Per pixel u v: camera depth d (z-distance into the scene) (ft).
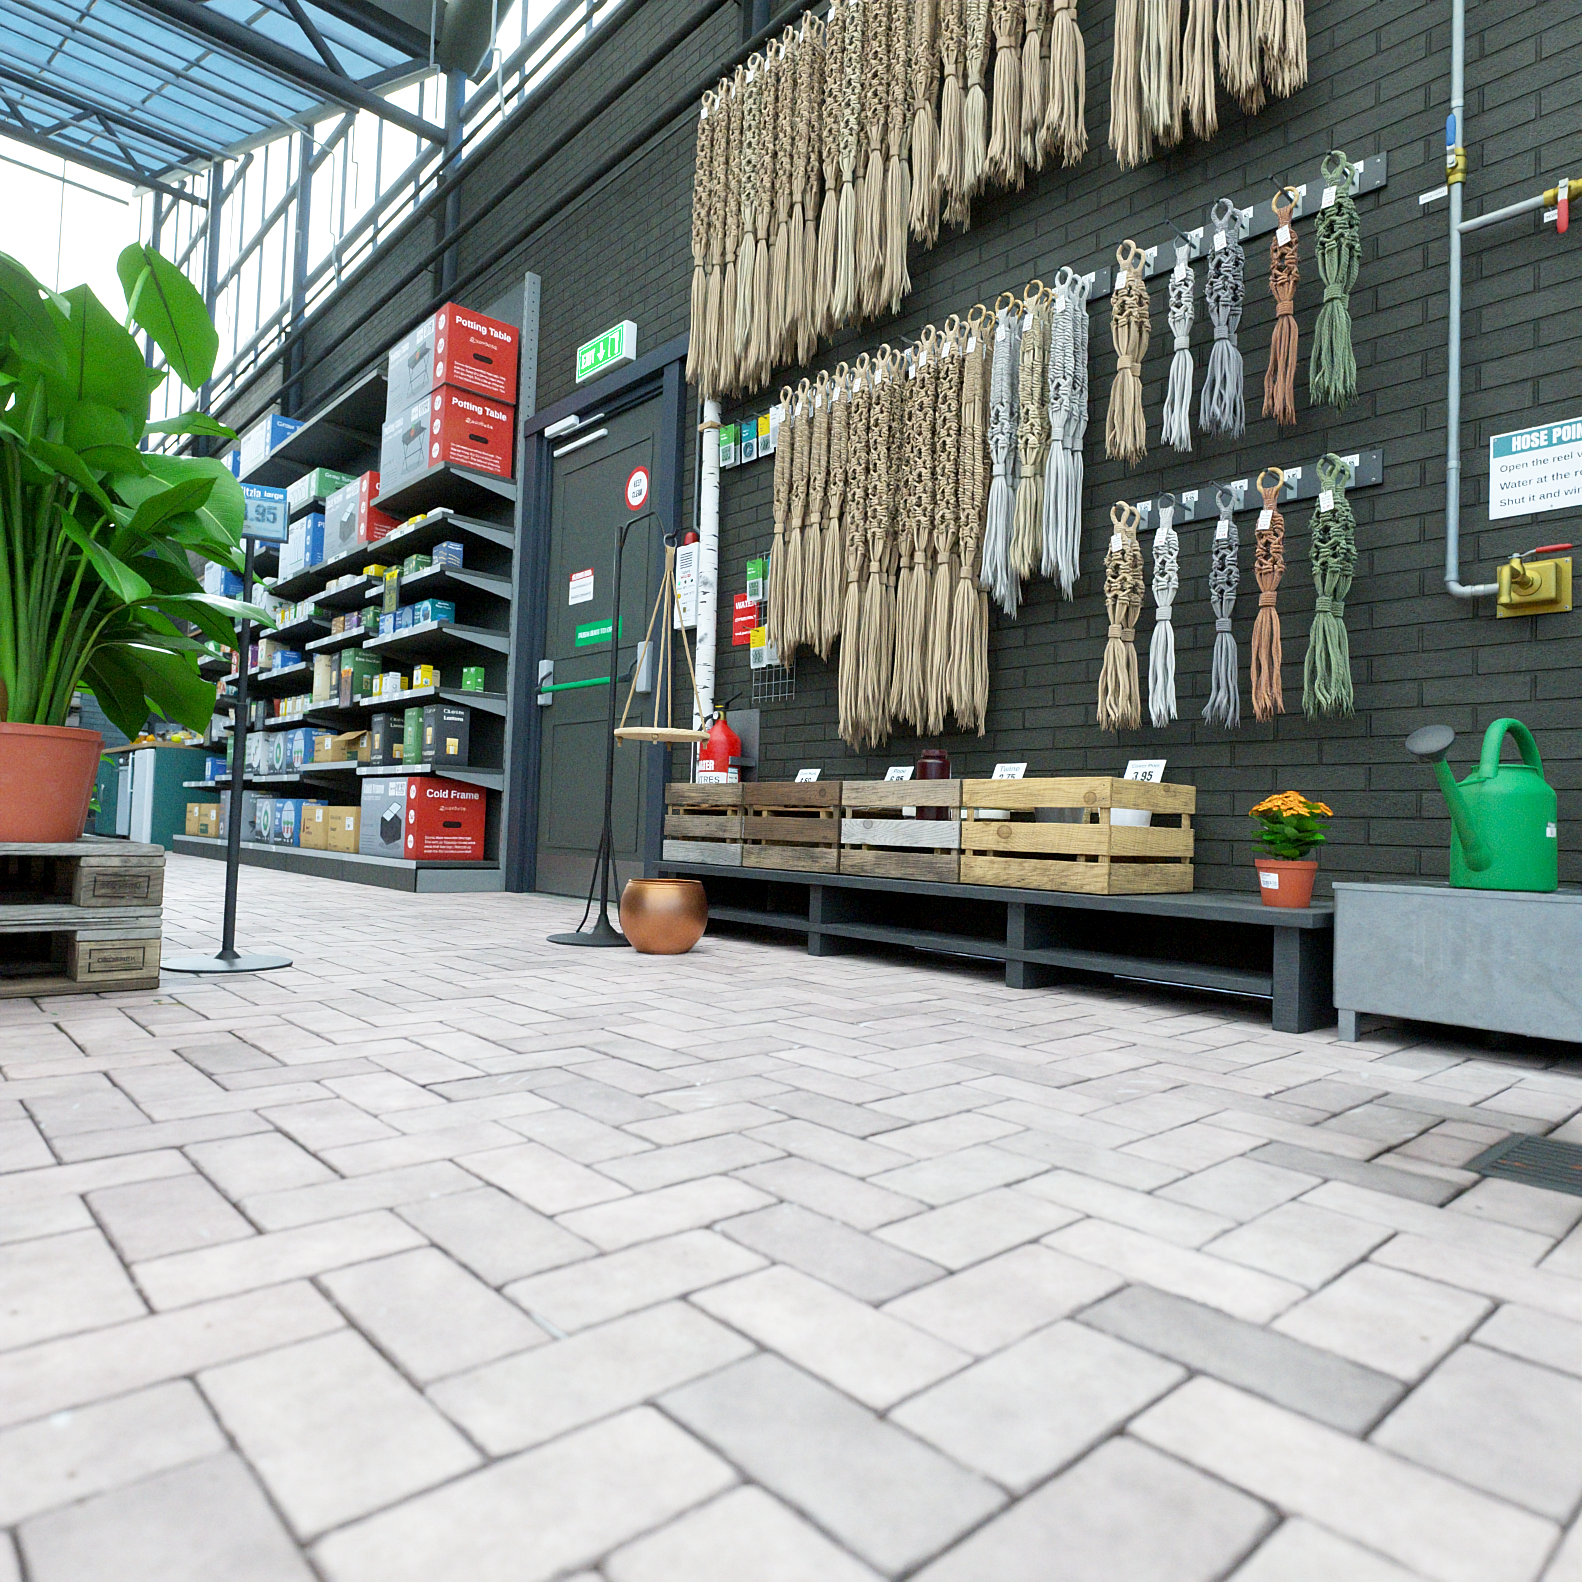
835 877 9.638
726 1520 1.808
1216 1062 5.764
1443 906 6.125
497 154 20.147
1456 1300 2.809
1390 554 7.824
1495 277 7.412
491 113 18.820
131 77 30.556
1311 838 7.086
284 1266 2.759
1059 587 9.941
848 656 11.177
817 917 9.973
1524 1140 4.399
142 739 31.269
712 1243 3.016
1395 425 7.844
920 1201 3.439
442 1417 2.121
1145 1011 7.402
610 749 10.707
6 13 27.809
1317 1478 1.988
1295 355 8.156
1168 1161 3.936
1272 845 7.219
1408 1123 4.618
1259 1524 1.855
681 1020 6.446
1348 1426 2.174
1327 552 7.671
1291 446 8.404
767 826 10.525
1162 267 9.278
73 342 7.204
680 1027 6.218
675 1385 2.252
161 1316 2.465
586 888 15.963
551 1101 4.515
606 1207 3.267
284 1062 5.031
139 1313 2.478
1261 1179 3.767
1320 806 7.127
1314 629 7.715
